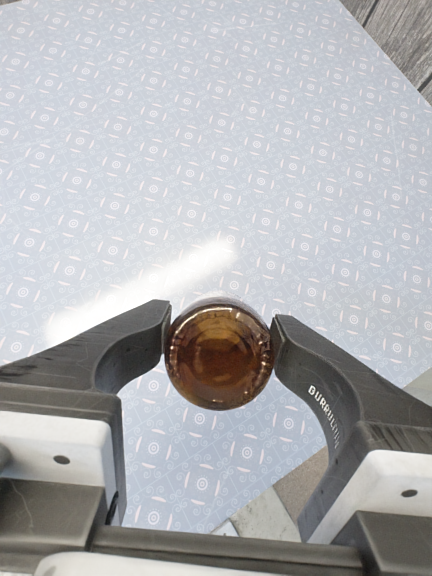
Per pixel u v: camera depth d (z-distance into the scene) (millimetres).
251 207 337
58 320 283
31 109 345
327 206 347
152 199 328
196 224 324
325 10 442
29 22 381
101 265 302
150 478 254
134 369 93
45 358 68
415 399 72
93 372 65
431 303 325
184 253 314
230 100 377
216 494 255
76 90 359
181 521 247
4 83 351
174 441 264
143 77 374
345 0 443
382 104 400
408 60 406
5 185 316
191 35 402
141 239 313
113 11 400
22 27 378
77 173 328
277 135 369
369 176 365
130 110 358
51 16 387
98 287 295
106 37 386
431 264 339
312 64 408
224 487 257
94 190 324
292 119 378
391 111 398
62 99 353
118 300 293
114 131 348
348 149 373
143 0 411
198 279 307
